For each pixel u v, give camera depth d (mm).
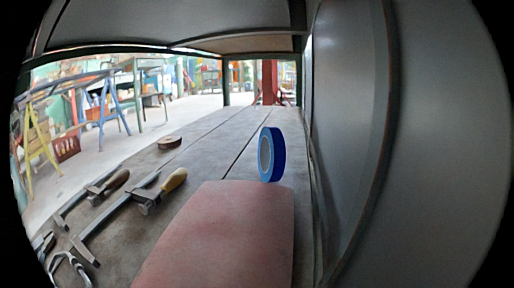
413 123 110
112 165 984
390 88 133
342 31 305
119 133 1796
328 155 513
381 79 148
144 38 462
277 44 945
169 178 355
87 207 240
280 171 345
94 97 2235
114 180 331
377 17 124
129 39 412
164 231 233
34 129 383
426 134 91
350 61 283
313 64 919
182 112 2822
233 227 245
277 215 277
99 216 218
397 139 139
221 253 199
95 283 90
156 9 272
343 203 310
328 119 534
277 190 350
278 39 806
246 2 333
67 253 91
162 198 328
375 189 169
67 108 2128
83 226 184
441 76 65
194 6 316
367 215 182
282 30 572
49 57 120
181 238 216
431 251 56
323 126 631
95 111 1183
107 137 1656
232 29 575
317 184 614
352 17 227
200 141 661
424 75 86
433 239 60
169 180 350
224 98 1446
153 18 319
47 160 812
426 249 63
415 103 105
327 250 331
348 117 319
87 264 112
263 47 1050
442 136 71
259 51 1223
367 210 179
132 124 2229
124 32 333
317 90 809
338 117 403
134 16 262
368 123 219
